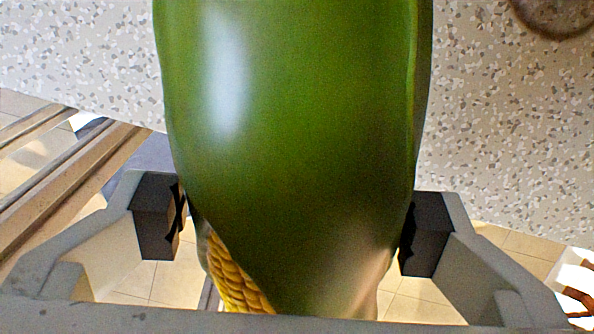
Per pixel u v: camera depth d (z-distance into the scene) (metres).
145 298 1.377
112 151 0.496
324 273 0.095
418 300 1.395
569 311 1.424
